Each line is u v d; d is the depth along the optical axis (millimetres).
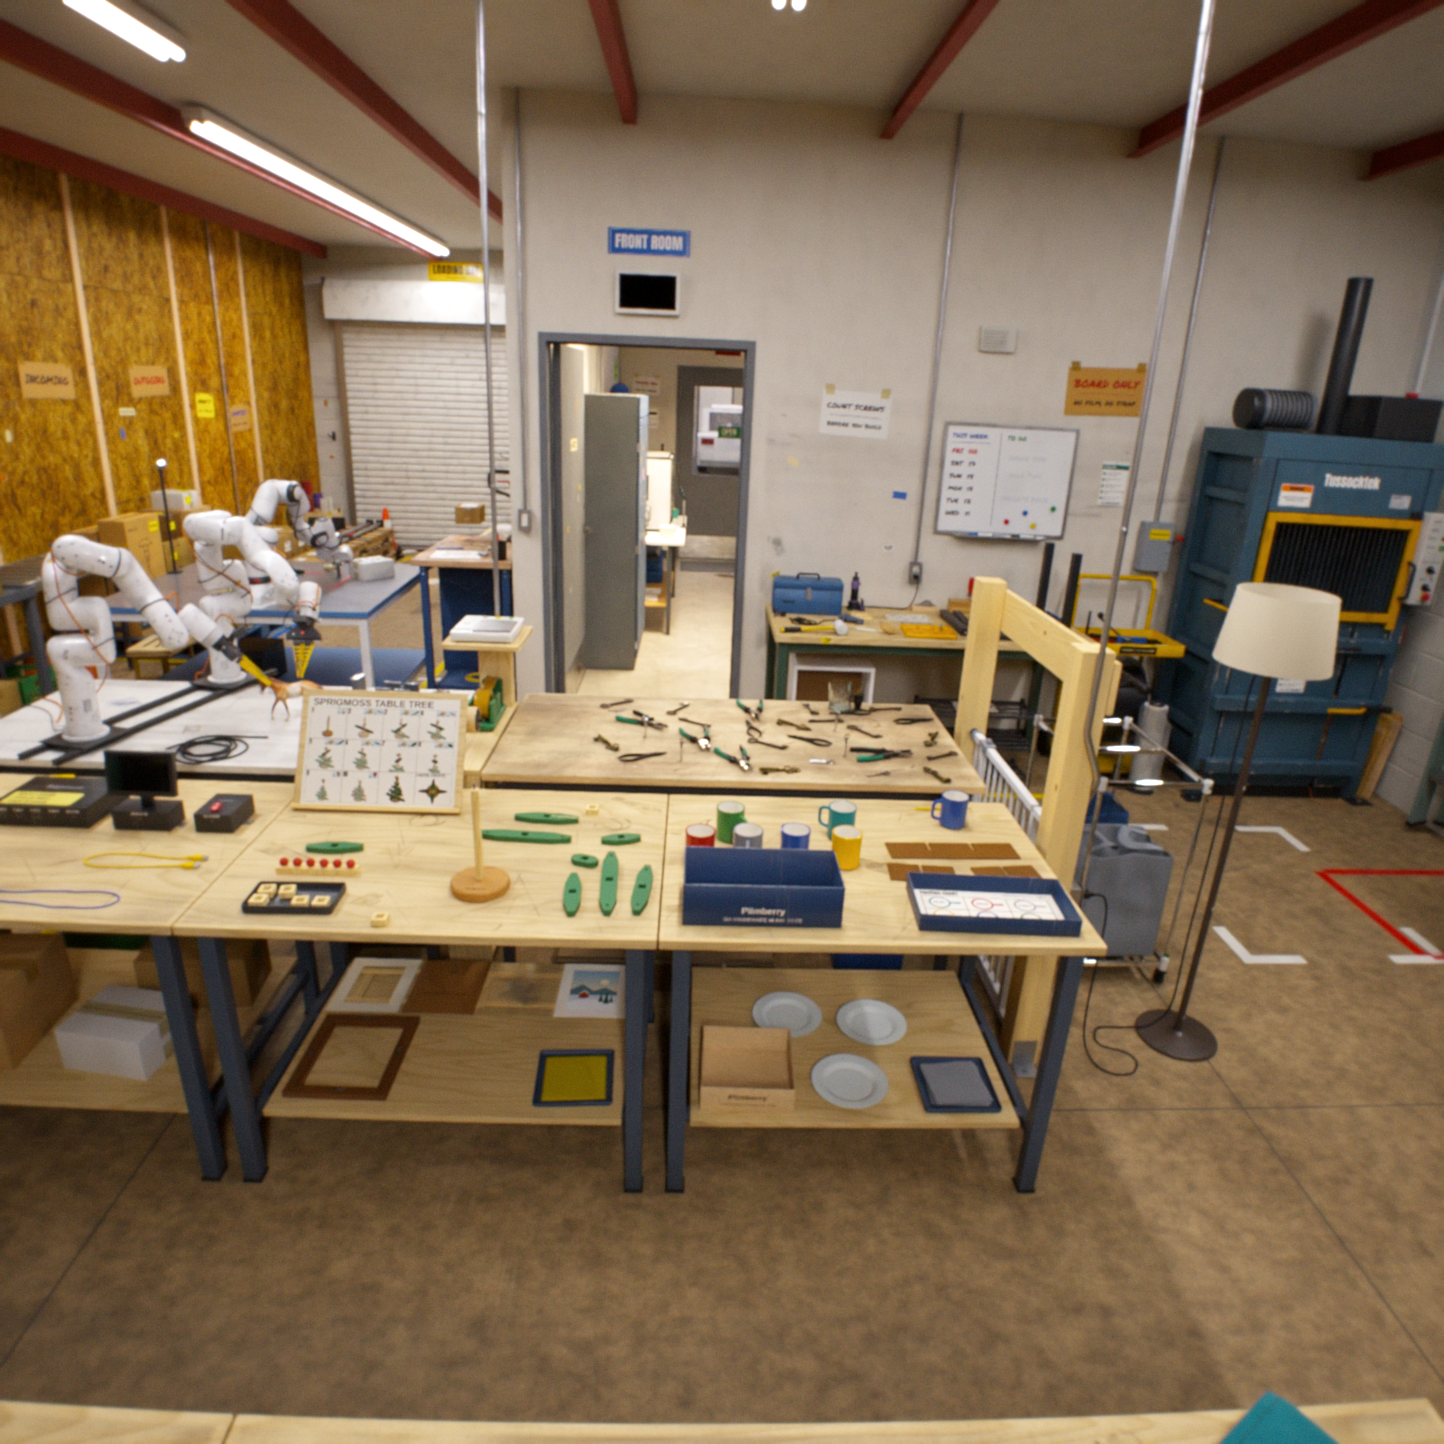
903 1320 1952
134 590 2653
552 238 4366
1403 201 4400
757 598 4998
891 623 4650
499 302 9315
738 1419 1740
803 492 4813
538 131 4207
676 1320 1933
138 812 2299
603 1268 2044
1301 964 3303
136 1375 1743
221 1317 1874
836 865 2122
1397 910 3695
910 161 4297
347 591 4930
